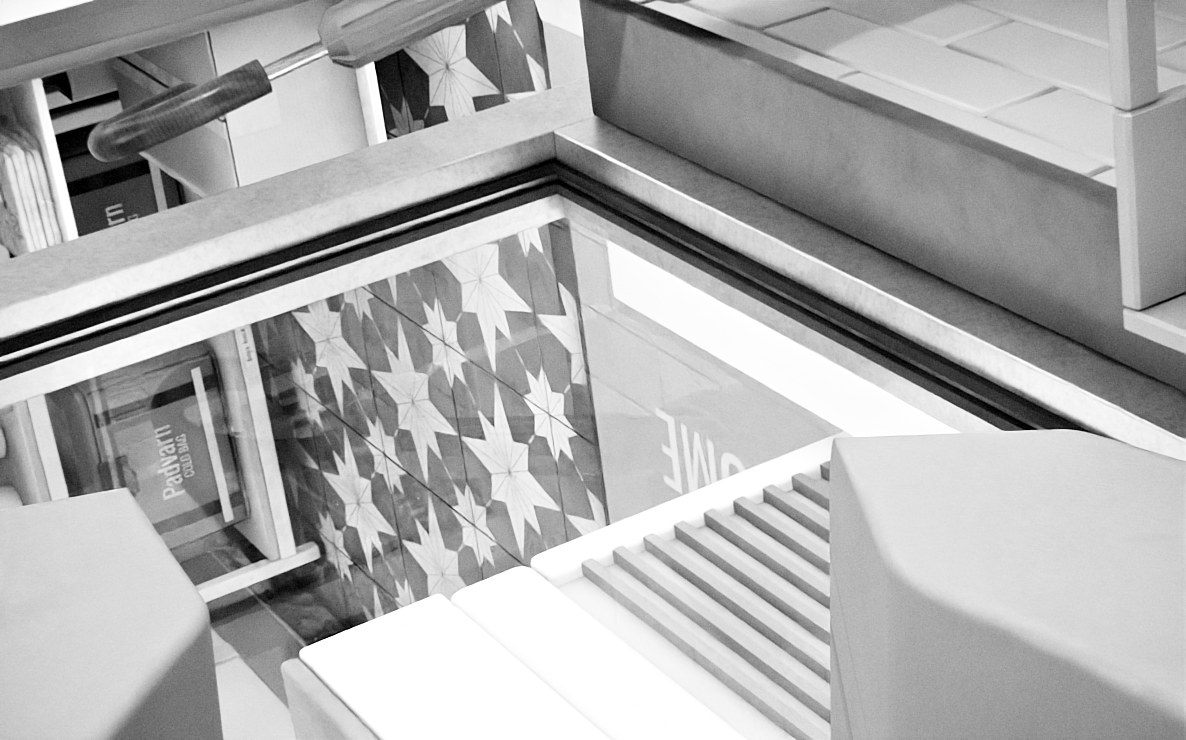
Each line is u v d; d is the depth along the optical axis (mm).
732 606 1540
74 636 89
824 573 1574
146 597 93
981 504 100
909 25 1680
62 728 78
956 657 88
